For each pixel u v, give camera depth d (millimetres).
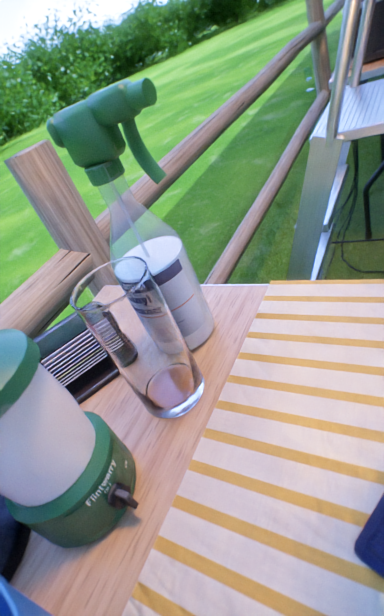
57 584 272
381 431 271
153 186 946
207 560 247
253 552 241
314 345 356
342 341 347
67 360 421
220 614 223
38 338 413
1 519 306
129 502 269
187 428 337
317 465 269
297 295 421
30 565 291
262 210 1580
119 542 279
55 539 274
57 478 249
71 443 254
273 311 415
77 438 260
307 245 875
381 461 255
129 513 294
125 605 245
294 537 239
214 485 286
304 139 2092
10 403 209
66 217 711
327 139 709
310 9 2313
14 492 241
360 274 1534
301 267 922
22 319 635
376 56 1154
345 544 227
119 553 273
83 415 281
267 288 452
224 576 237
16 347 229
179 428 340
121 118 272
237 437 310
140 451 336
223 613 222
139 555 267
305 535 238
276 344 375
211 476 292
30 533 313
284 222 2082
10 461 225
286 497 260
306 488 260
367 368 315
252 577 231
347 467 260
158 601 240
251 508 263
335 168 737
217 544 253
